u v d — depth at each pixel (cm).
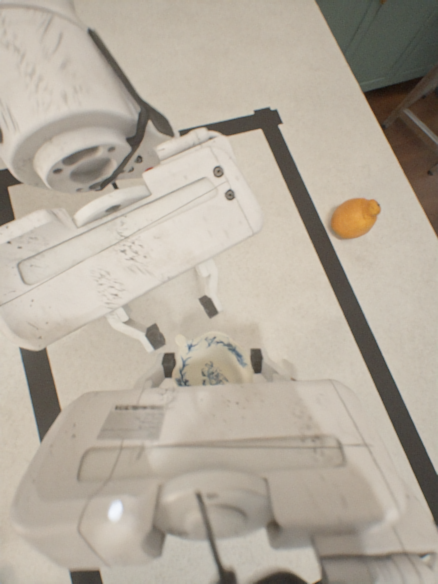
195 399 14.2
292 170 42.3
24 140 10.8
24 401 32.2
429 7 97.4
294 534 9.4
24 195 37.5
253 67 45.9
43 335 13.8
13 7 9.6
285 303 37.7
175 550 30.5
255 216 16.5
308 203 41.4
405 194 43.4
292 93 45.5
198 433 12.3
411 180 136.4
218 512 9.5
